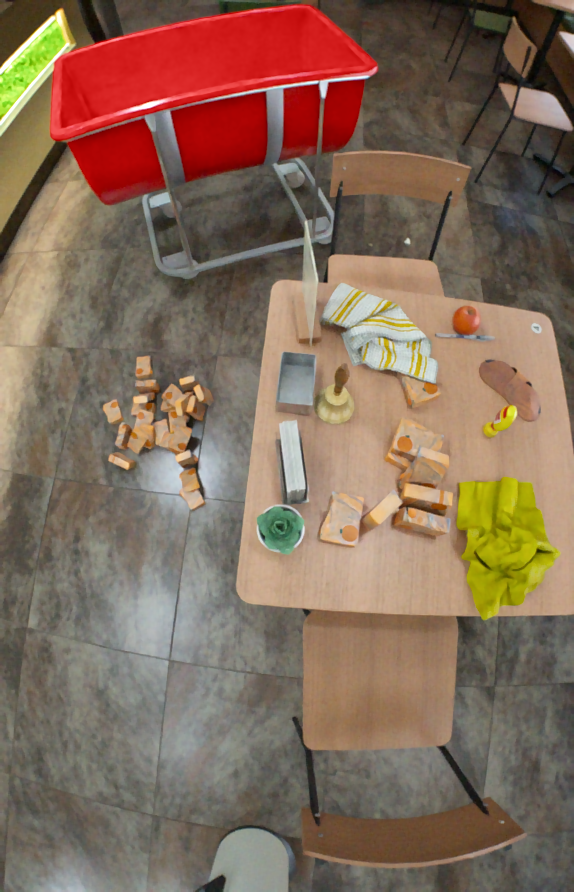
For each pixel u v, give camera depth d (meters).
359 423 0.820
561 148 2.242
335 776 1.230
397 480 0.785
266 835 1.132
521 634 1.363
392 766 1.236
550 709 1.270
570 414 1.628
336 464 0.795
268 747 1.267
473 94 2.421
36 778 1.209
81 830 1.153
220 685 1.335
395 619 0.983
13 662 1.344
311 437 0.812
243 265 1.867
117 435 1.618
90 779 1.218
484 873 1.086
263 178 2.067
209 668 1.354
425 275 1.299
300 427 0.819
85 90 1.286
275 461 0.799
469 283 1.836
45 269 1.903
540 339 0.882
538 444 0.803
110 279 1.863
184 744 1.269
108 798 1.197
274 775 1.235
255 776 1.234
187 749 1.263
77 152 1.048
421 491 0.715
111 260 1.901
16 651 1.357
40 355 1.742
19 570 1.453
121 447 1.573
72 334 1.771
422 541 0.749
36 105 1.965
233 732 1.284
